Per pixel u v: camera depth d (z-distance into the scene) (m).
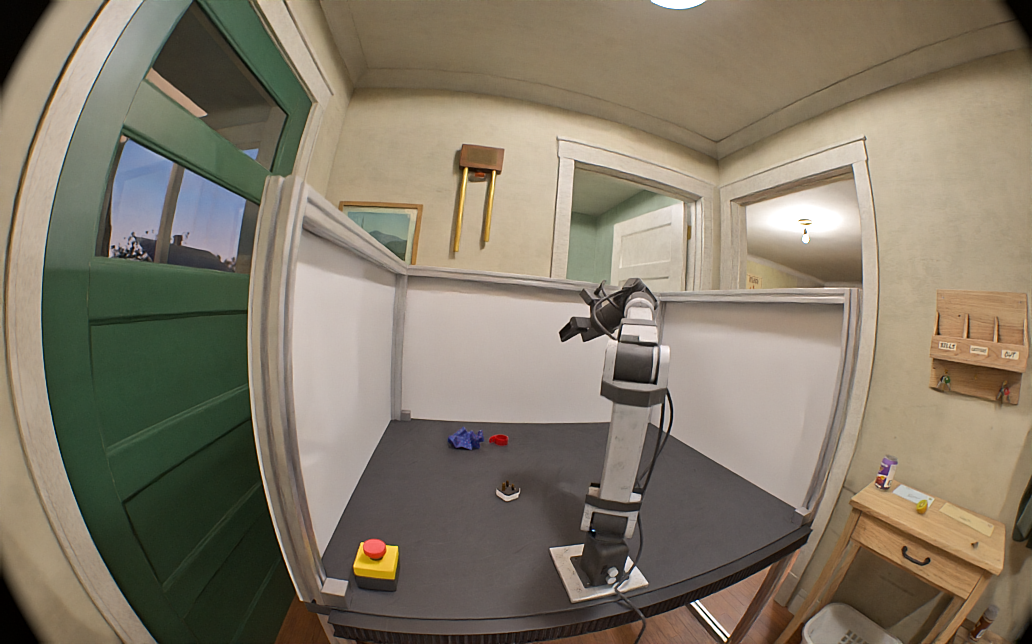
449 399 1.312
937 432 0.476
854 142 0.779
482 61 1.205
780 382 0.798
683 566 0.508
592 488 0.511
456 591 0.439
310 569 0.324
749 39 0.751
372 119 1.286
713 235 1.736
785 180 1.215
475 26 0.961
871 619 0.429
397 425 1.182
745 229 1.666
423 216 1.393
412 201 1.375
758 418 0.865
